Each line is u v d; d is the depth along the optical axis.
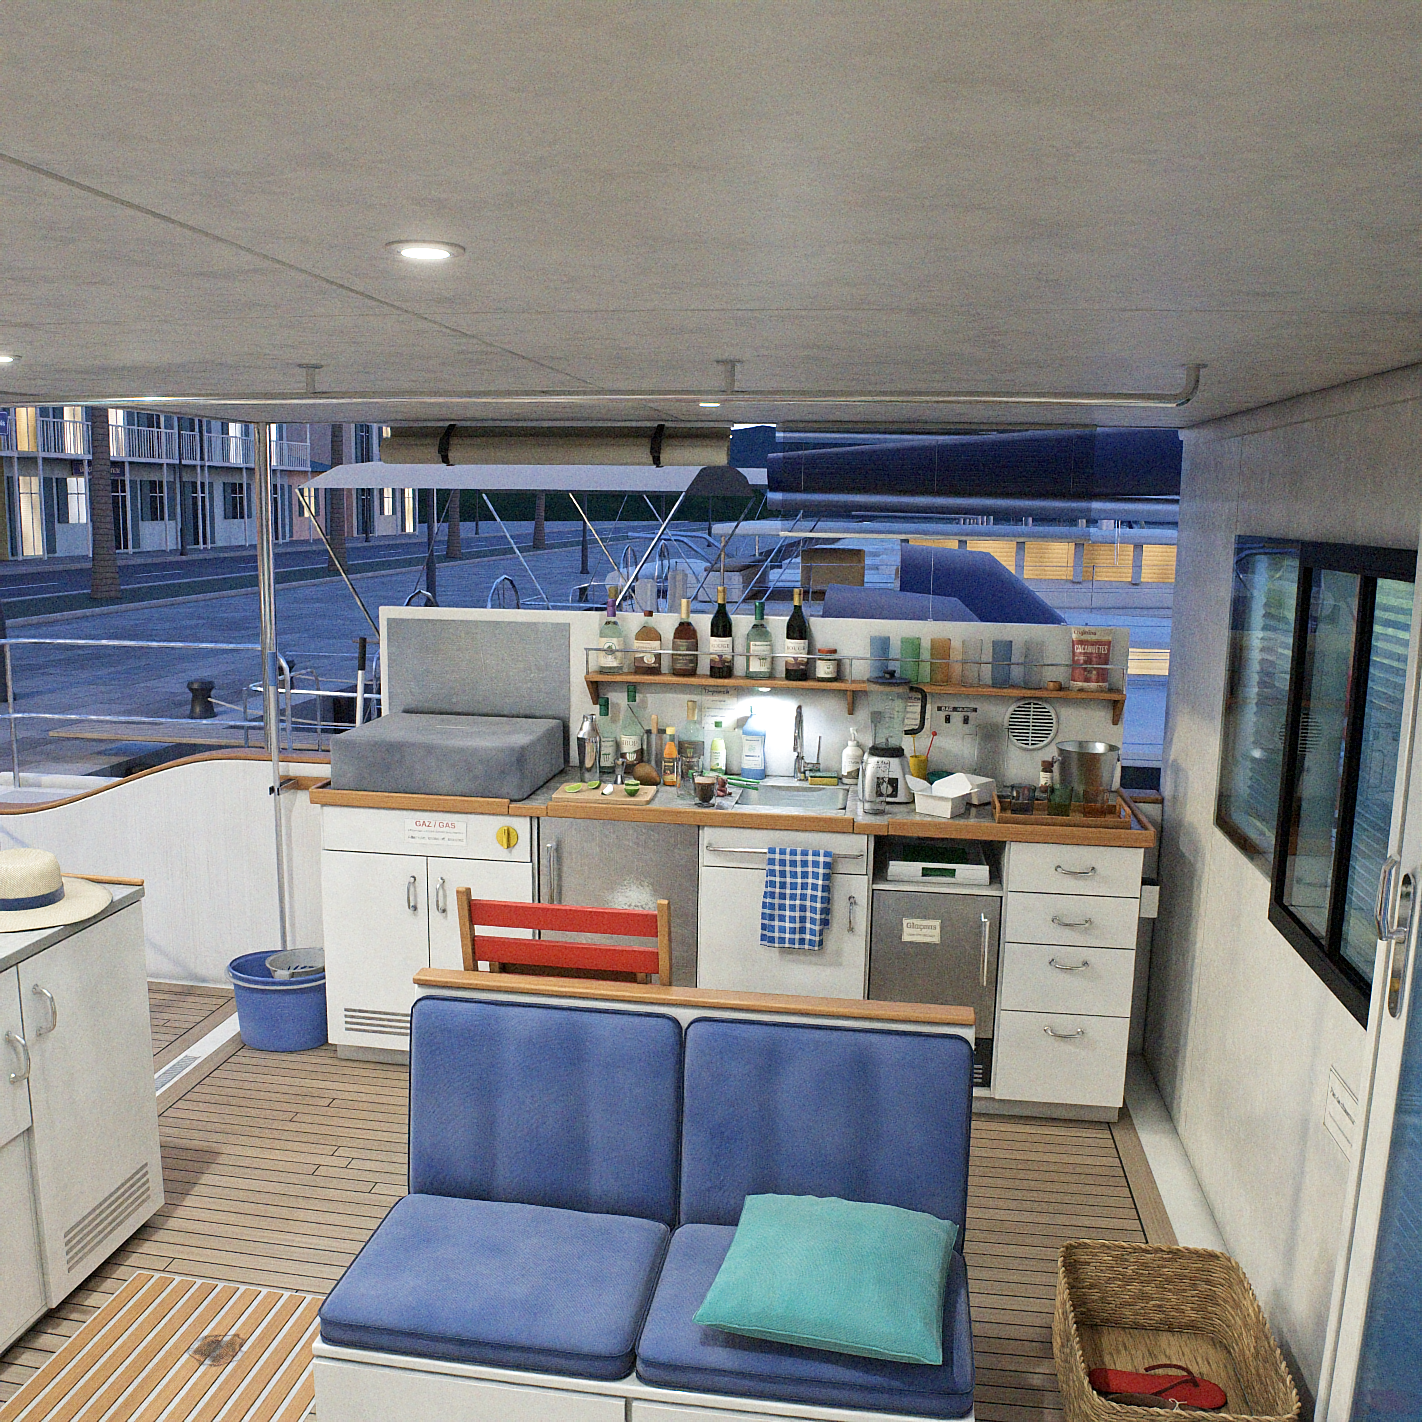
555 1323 2.085
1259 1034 2.953
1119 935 3.620
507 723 4.222
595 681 4.289
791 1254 2.104
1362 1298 2.024
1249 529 3.221
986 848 4.136
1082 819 3.612
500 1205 2.442
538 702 4.366
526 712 4.378
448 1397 2.078
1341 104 0.808
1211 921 3.450
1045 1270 3.026
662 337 2.081
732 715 4.269
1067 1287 2.611
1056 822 3.623
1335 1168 2.403
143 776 4.690
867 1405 1.978
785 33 0.719
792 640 4.108
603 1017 2.471
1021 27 0.699
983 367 2.436
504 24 0.709
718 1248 2.308
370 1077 4.015
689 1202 2.444
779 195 1.107
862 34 0.718
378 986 4.005
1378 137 0.876
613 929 2.509
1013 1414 2.525
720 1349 2.030
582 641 4.312
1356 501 2.454
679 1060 2.453
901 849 4.089
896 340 2.068
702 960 3.824
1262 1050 2.922
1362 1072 2.072
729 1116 2.421
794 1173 2.404
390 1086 3.956
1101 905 3.614
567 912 2.511
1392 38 0.689
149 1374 2.579
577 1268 2.235
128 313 1.832
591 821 3.837
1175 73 0.765
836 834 3.701
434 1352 2.084
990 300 1.647
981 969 3.675
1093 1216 3.266
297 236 1.296
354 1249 3.072
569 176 1.051
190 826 4.685
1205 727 3.612
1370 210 1.090
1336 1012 2.450
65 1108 2.741
